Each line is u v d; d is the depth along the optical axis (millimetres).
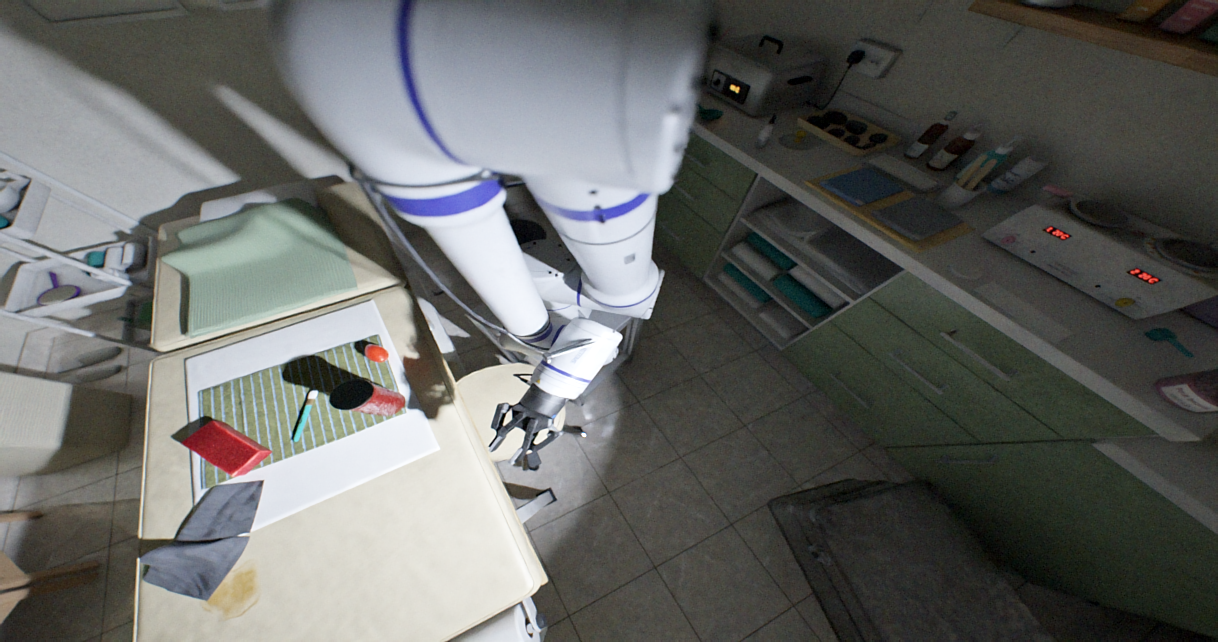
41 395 1237
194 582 635
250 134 1305
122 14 945
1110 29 664
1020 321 744
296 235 1112
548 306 863
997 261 844
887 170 1027
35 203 1048
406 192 272
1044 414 798
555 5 156
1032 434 843
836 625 1068
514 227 2008
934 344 933
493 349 1659
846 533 964
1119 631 1075
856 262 1171
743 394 1540
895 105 1116
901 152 1114
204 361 892
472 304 1809
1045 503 905
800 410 1501
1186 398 617
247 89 1192
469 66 169
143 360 1609
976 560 930
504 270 423
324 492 723
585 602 1128
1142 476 699
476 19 160
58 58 970
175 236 1065
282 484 731
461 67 169
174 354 907
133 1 934
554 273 745
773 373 1599
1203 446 707
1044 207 793
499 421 601
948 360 921
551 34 157
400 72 177
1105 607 1128
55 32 931
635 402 1516
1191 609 757
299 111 1305
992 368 804
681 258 1837
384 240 1177
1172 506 691
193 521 682
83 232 1356
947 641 837
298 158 1443
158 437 785
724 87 1244
